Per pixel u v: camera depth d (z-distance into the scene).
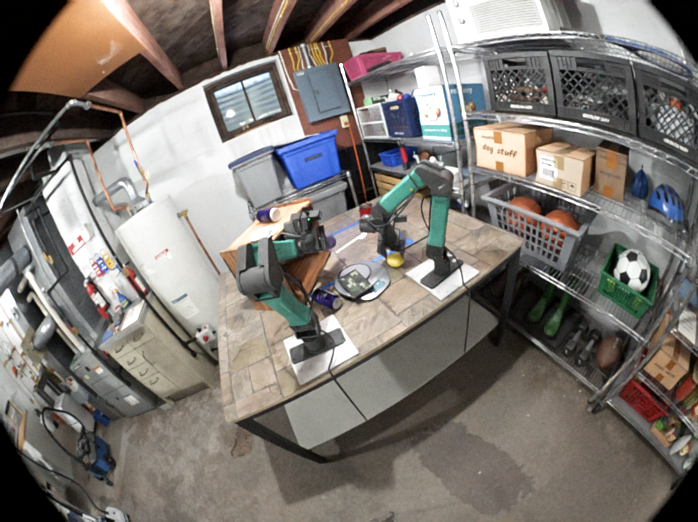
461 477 0.846
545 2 0.314
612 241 0.877
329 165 1.794
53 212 0.762
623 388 0.646
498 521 0.551
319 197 1.837
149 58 0.604
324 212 1.953
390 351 1.406
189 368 1.484
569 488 0.501
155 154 1.435
